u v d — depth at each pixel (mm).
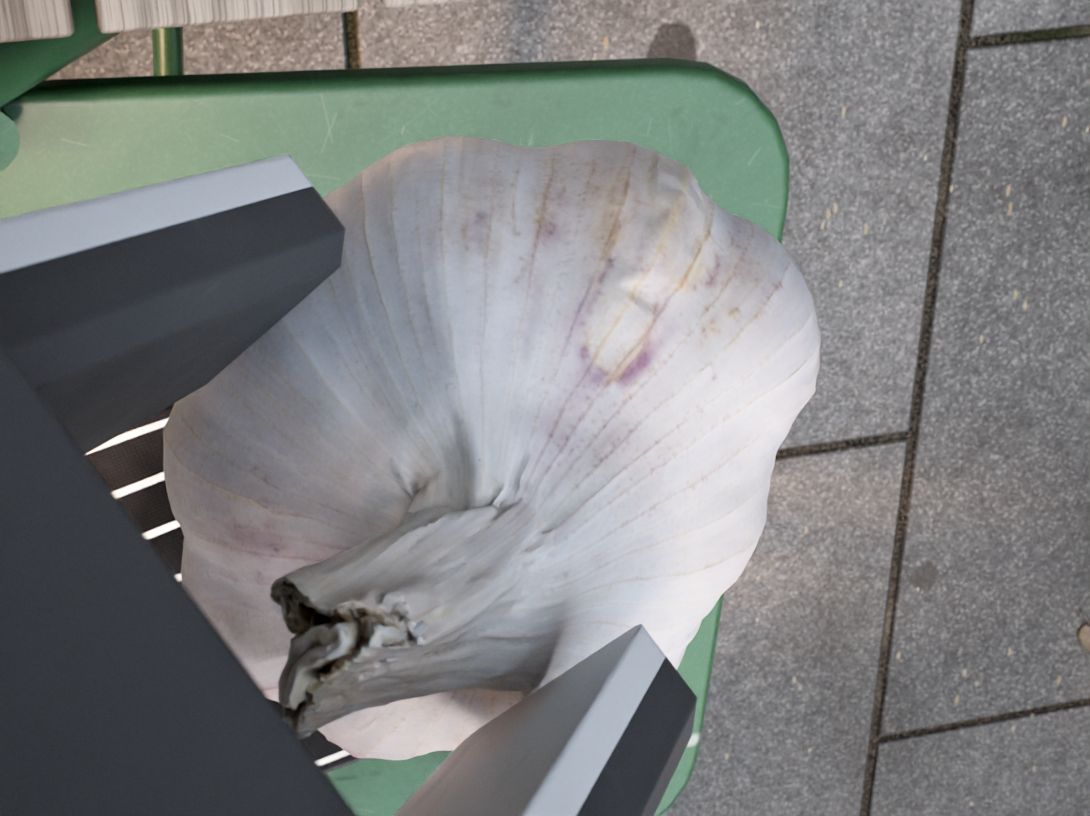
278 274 122
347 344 138
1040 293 1268
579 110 604
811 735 1448
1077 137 1206
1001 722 1495
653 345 140
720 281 145
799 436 1284
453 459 136
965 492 1350
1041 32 1159
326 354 139
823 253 1206
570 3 1068
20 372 72
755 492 151
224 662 71
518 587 132
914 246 1221
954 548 1377
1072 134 1204
